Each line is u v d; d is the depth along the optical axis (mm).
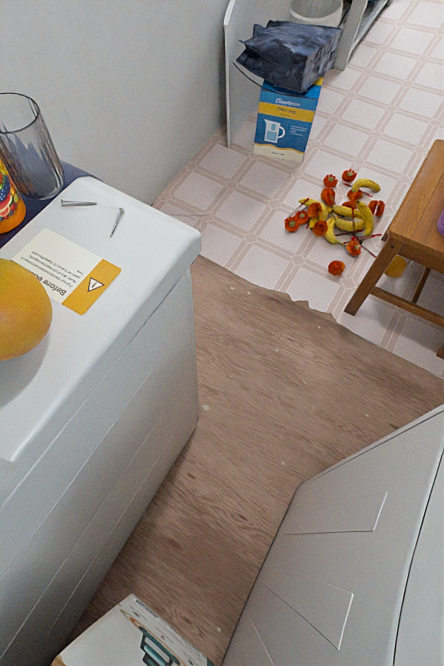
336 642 440
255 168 1876
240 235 1690
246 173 1860
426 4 2466
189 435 1247
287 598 696
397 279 1595
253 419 1325
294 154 1869
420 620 324
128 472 780
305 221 1710
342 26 2222
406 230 1127
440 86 2159
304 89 1589
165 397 764
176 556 1142
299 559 751
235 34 1662
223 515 1192
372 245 1673
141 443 768
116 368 489
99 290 462
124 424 617
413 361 1432
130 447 713
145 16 1242
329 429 1315
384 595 387
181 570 1127
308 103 1654
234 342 1456
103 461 612
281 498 1216
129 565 1131
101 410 511
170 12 1331
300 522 901
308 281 1585
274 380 1390
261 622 804
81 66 1111
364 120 2042
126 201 531
